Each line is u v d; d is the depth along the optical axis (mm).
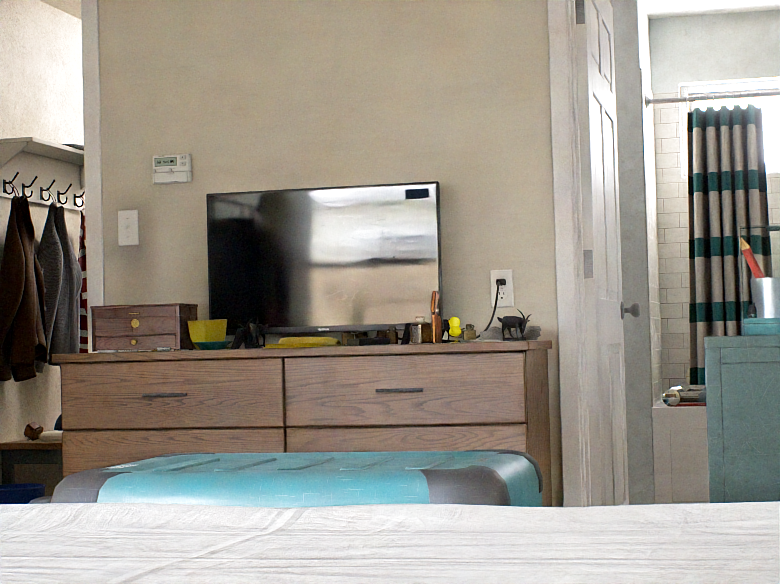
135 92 4856
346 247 4517
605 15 5259
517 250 4550
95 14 4881
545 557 1020
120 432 4342
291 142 4727
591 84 4714
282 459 1809
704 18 7605
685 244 7593
